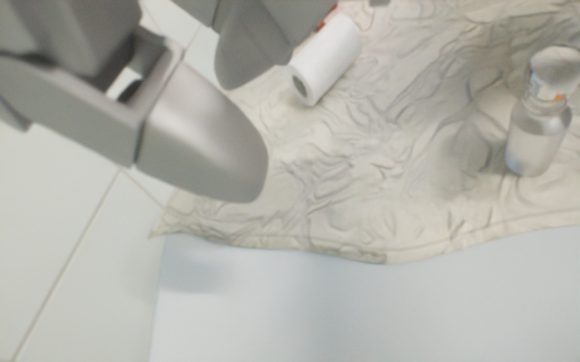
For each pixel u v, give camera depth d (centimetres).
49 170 31.5
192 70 7.2
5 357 27.2
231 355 20.2
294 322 19.7
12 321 27.8
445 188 20.6
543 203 17.8
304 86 31.0
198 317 22.7
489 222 18.4
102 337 35.4
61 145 32.7
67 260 32.5
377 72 29.9
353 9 38.3
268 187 27.1
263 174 7.9
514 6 27.6
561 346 14.3
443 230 19.2
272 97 34.6
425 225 19.8
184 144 6.5
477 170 20.4
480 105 23.2
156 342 22.9
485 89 23.8
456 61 26.7
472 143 21.7
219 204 28.3
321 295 20.0
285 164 27.9
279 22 7.0
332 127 28.2
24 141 29.6
